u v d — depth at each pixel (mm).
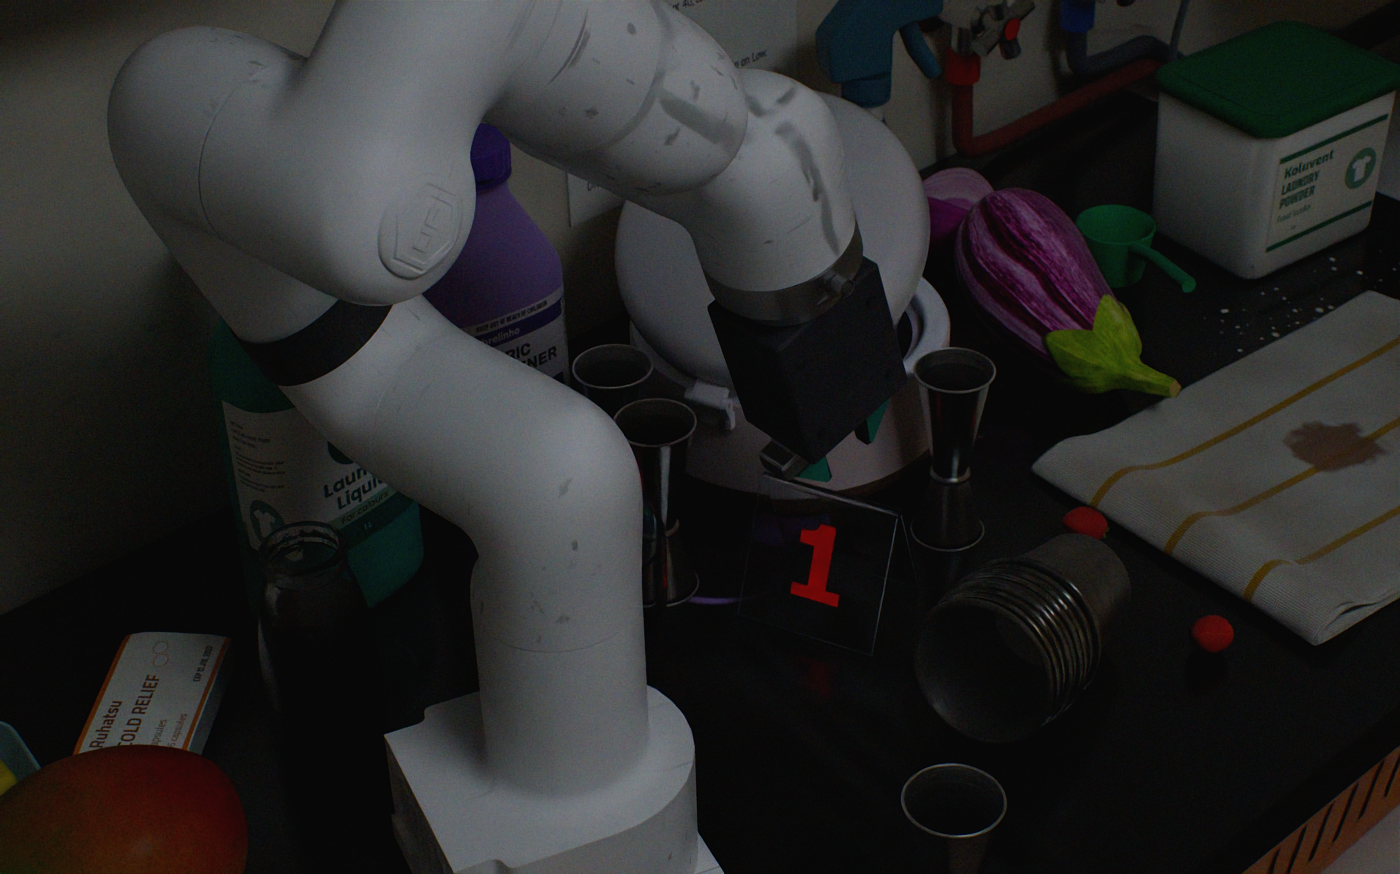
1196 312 1583
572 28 871
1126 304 1594
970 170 1637
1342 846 1602
